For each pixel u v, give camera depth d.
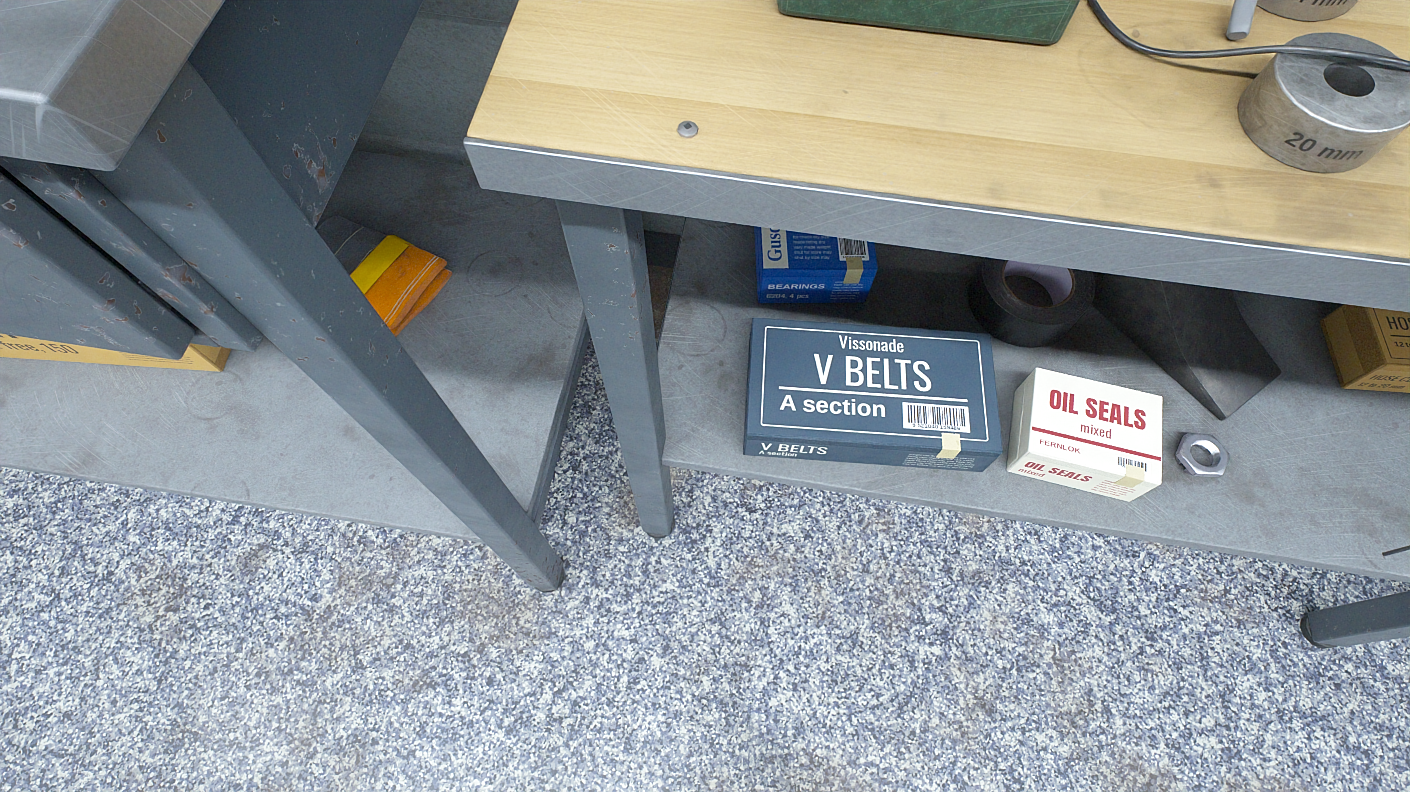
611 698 0.980
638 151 0.335
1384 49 0.331
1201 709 0.984
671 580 1.046
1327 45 0.332
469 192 1.058
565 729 0.963
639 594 1.037
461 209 1.044
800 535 1.076
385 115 1.057
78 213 0.299
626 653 1.004
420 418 0.520
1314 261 0.320
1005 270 0.893
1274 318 0.889
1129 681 0.997
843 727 0.968
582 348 0.983
